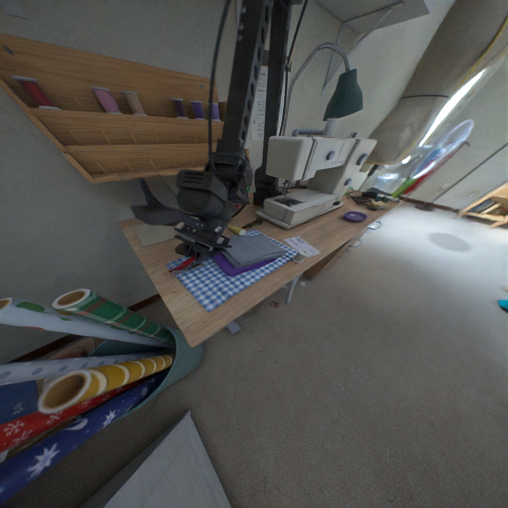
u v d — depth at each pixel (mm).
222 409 608
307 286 1108
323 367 728
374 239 1639
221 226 275
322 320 911
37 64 257
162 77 346
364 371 721
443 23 527
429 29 726
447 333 875
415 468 515
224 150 235
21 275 460
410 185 2081
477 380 709
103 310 290
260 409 612
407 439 564
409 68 840
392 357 771
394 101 982
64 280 546
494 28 482
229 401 627
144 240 411
